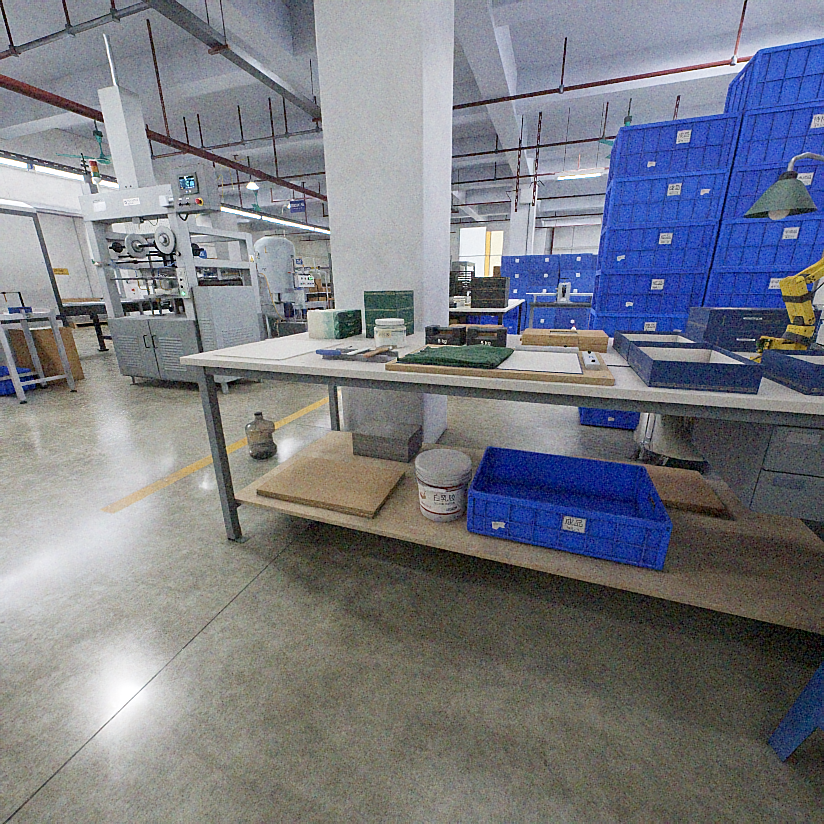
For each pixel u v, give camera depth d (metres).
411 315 1.869
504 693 0.990
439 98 1.969
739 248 2.245
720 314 1.323
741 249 2.244
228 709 0.959
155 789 0.808
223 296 3.594
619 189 2.357
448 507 1.379
